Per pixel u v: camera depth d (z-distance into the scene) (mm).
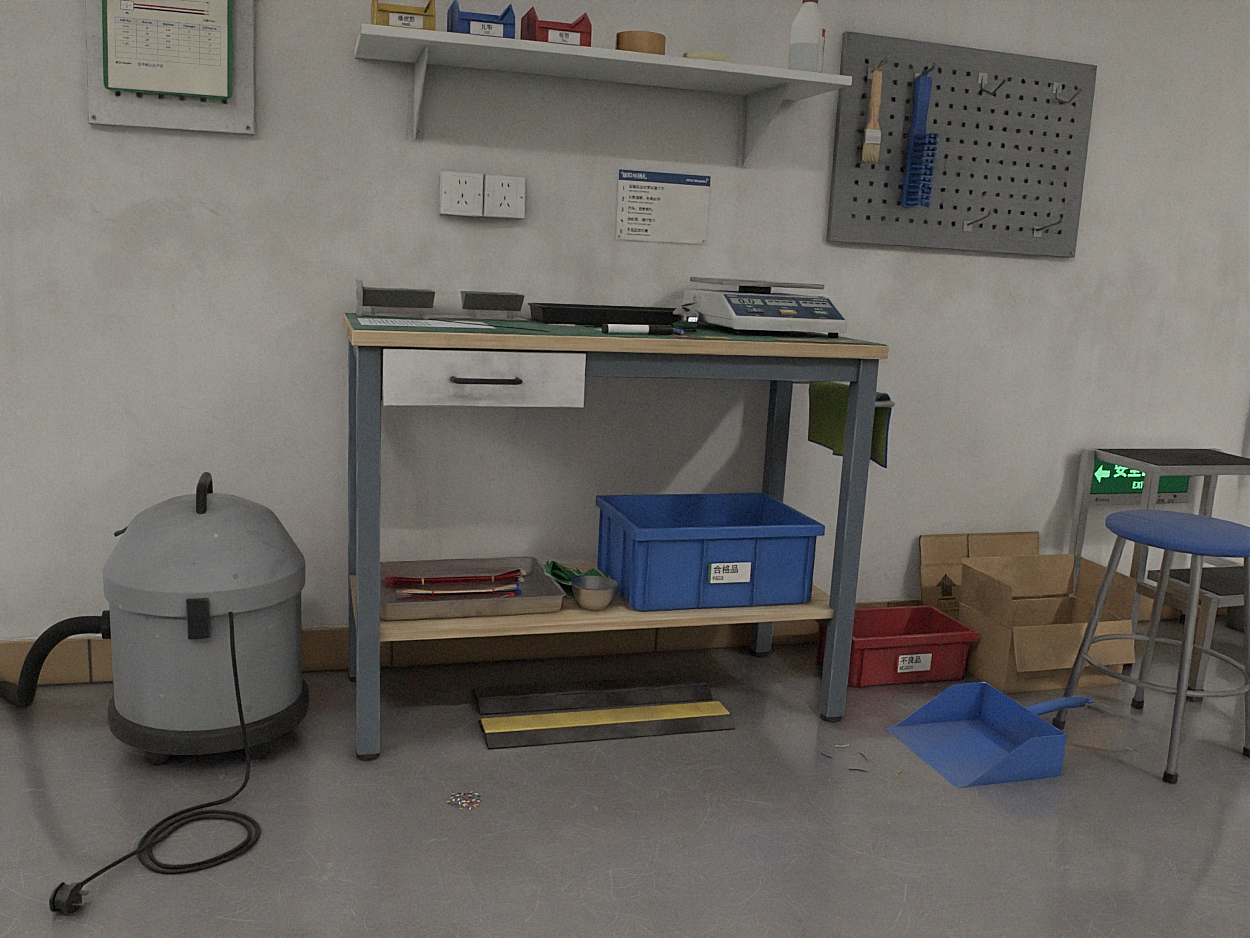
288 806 1746
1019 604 2583
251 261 2107
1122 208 2653
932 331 2570
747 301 2122
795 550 2140
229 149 2054
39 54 1929
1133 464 2583
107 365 2070
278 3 2025
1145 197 2666
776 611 2122
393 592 2108
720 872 1623
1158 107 2624
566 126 2227
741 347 1944
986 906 1563
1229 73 2664
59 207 1990
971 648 2491
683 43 2260
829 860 1670
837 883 1607
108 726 1992
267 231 2104
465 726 2082
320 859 1599
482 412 2301
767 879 1610
